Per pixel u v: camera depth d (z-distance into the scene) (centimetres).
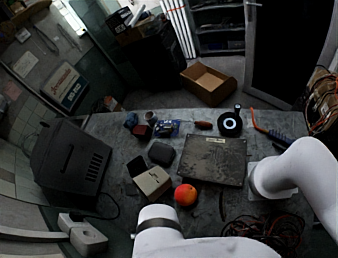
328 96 33.6
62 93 117.7
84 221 28.1
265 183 25.4
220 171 34.3
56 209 30.3
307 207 22.2
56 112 118.3
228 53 198.6
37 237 11.5
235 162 34.0
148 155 50.5
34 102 89.3
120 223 41.9
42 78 93.8
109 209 46.6
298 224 21.1
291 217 23.5
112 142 65.6
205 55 216.5
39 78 90.1
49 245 12.8
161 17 119.7
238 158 34.2
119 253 23.8
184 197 33.8
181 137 52.2
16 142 70.6
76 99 137.5
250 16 65.9
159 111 63.8
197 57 221.1
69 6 84.9
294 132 35.2
